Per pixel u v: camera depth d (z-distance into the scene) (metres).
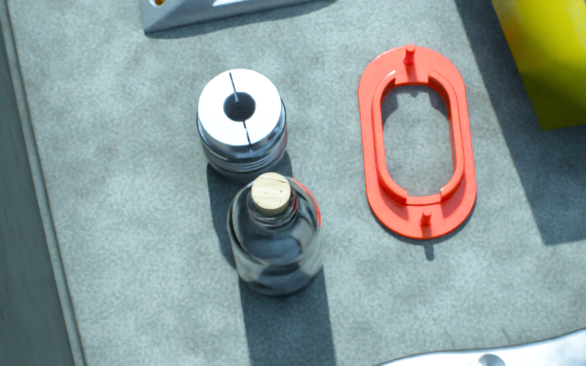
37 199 0.606
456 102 0.603
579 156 0.607
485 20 0.632
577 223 0.595
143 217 0.599
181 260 0.591
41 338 0.496
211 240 0.595
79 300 0.585
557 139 0.610
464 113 0.611
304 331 0.580
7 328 0.428
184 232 0.596
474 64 0.624
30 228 0.549
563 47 0.559
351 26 0.631
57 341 0.537
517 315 0.581
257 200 0.494
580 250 0.591
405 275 0.588
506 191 0.601
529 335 0.578
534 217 0.597
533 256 0.590
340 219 0.597
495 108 0.616
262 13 0.634
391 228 0.592
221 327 0.581
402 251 0.592
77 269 0.590
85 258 0.592
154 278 0.589
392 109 0.616
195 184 0.604
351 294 0.585
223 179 0.605
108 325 0.581
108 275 0.589
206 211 0.599
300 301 0.584
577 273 0.587
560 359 0.543
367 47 0.627
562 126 0.564
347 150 0.609
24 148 0.599
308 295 0.585
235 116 0.597
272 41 0.629
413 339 0.578
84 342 0.579
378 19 0.632
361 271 0.589
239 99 0.572
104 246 0.594
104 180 0.605
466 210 0.595
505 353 0.544
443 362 0.541
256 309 0.583
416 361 0.542
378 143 0.597
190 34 0.630
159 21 0.625
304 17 0.633
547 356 0.544
